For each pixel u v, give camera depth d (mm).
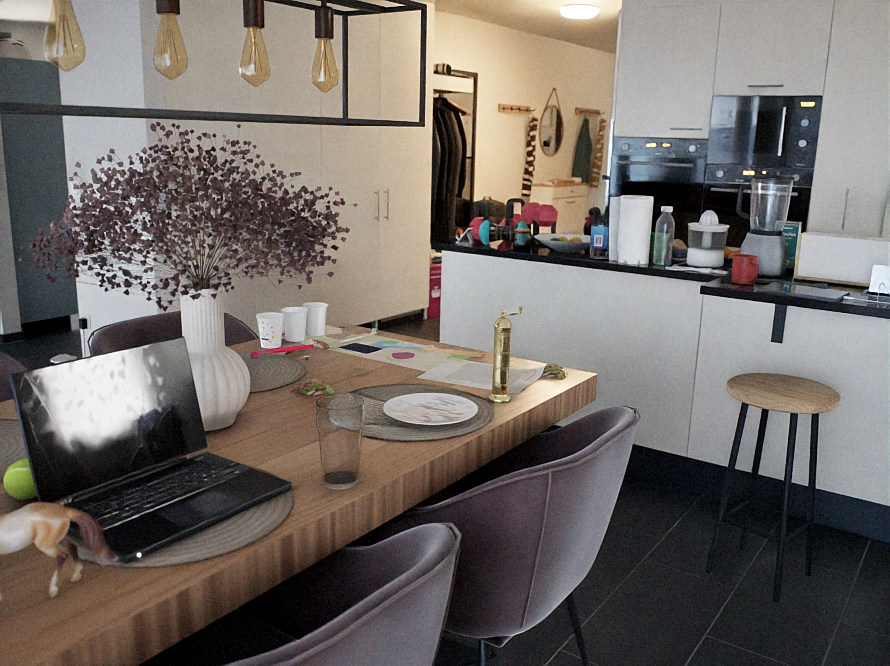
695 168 4720
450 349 2278
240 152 1607
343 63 1959
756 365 2953
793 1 4269
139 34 3809
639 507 3063
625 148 4943
